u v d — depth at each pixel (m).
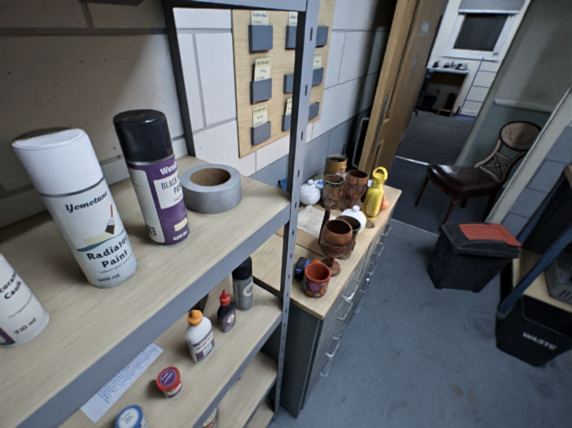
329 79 1.263
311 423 1.333
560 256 2.072
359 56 1.456
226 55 0.721
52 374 0.277
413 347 1.669
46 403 0.259
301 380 1.103
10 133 0.427
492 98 3.071
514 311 1.618
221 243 0.448
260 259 0.978
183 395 0.601
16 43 0.397
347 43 1.282
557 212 1.953
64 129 0.288
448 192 2.441
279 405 1.390
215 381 0.626
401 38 1.297
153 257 0.416
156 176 0.360
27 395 0.261
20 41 0.400
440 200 3.102
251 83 0.817
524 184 1.974
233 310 0.703
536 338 1.496
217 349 0.687
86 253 0.327
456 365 1.589
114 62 0.510
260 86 0.846
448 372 1.555
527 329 1.499
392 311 1.873
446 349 1.666
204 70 0.681
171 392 0.574
